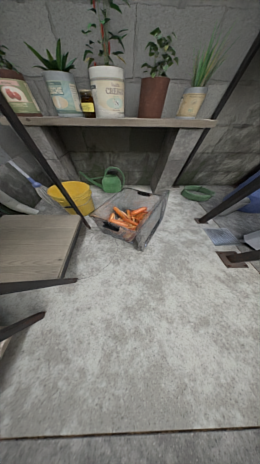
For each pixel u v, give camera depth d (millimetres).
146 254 651
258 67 554
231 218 885
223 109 694
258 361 374
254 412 310
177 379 347
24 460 264
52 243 484
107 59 456
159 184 981
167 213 920
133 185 1266
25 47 497
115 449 274
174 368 361
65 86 507
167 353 384
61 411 307
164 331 422
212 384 341
